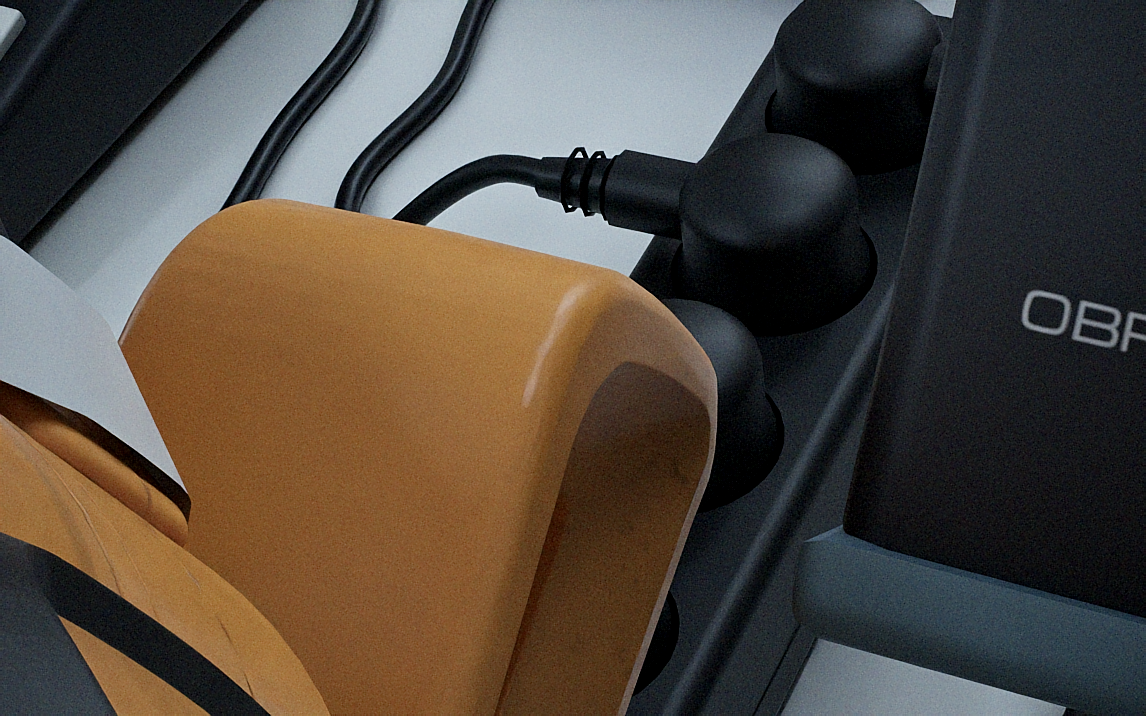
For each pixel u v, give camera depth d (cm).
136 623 17.9
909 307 32.5
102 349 28.4
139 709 16.7
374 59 70.5
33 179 65.7
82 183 68.3
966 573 32.0
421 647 31.0
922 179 32.5
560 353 32.0
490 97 69.0
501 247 33.7
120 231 66.9
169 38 69.0
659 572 37.5
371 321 32.6
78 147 66.9
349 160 67.9
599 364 32.8
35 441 25.3
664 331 35.0
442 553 31.3
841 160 56.4
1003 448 31.9
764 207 55.2
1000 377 31.9
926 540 32.2
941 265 32.2
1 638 15.2
